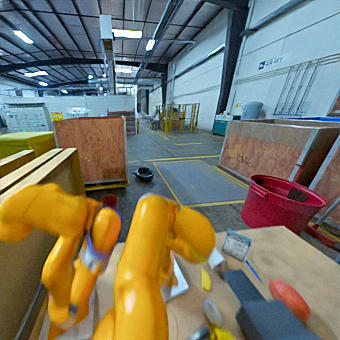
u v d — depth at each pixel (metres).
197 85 8.744
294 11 3.842
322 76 3.378
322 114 3.410
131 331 0.135
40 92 21.431
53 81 18.988
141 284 0.168
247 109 4.844
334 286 0.427
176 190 2.156
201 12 6.688
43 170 0.689
